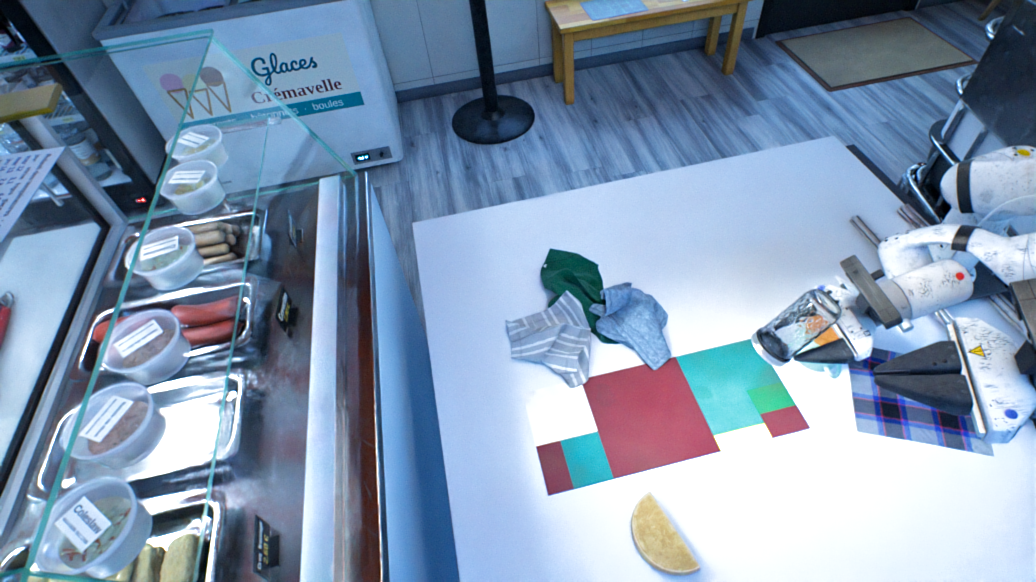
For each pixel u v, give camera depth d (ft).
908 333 3.889
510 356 4.005
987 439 1.878
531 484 3.397
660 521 3.114
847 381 3.686
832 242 4.484
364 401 3.264
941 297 2.963
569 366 3.845
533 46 10.626
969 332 2.044
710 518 3.195
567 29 9.253
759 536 3.115
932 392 1.975
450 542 4.993
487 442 3.594
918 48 10.706
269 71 7.861
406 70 10.448
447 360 4.023
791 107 9.835
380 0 9.470
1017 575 2.904
